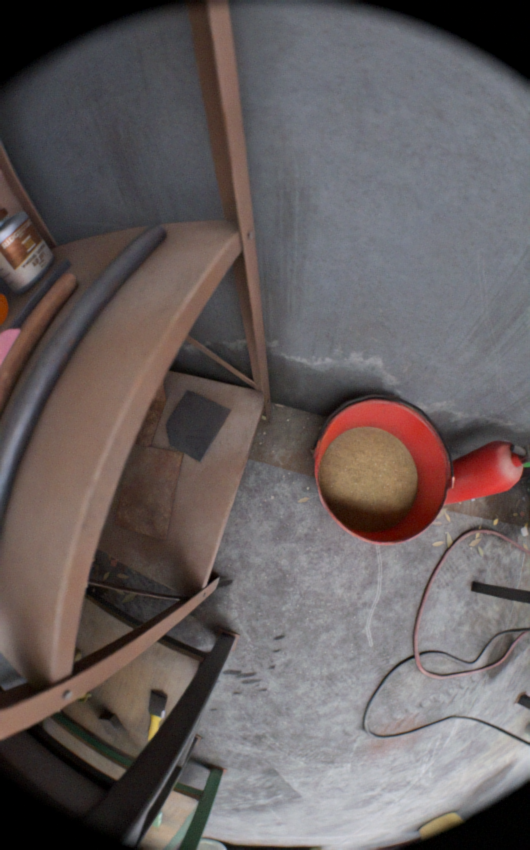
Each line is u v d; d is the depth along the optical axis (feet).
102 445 0.463
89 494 0.432
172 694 1.101
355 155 0.495
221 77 0.208
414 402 1.701
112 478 0.495
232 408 1.973
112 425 0.478
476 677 1.260
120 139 0.483
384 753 1.030
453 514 1.978
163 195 0.782
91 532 0.445
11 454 0.419
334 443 1.799
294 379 1.974
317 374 1.813
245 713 1.423
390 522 1.575
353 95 0.283
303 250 0.946
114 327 0.583
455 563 1.809
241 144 0.458
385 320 1.156
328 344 1.481
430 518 1.291
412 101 0.229
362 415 1.681
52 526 0.405
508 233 0.471
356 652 1.619
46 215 0.824
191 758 1.124
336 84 0.258
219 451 1.857
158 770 0.286
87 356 0.555
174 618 1.030
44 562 0.376
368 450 1.765
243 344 1.744
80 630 1.258
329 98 0.316
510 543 1.772
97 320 0.604
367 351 1.417
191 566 1.574
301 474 2.223
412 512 1.535
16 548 0.384
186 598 1.459
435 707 1.213
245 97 0.352
